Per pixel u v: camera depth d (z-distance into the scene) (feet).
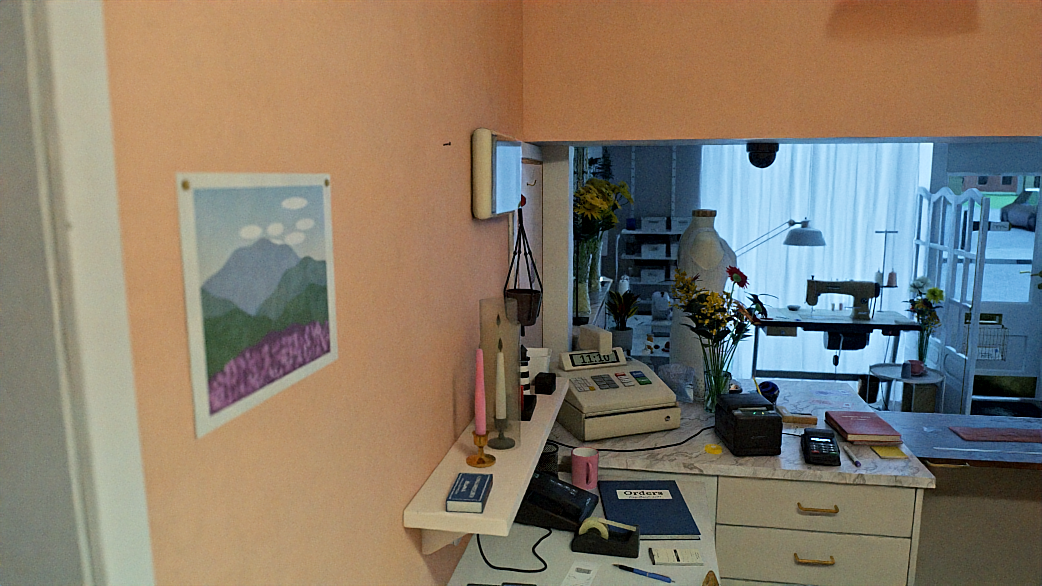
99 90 1.649
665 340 14.236
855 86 6.604
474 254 5.396
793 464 6.388
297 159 2.686
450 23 4.628
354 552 3.290
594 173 12.624
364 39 3.273
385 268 3.604
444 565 4.774
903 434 7.545
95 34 1.631
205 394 2.146
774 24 6.659
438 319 4.522
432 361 4.417
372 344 3.457
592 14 6.963
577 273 9.141
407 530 4.019
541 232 8.195
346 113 3.103
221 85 2.199
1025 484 8.059
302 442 2.775
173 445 2.013
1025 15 6.241
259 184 2.418
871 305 17.485
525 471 4.447
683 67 6.875
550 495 5.611
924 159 17.188
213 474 2.204
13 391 1.650
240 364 2.329
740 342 17.966
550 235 8.301
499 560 5.131
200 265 2.109
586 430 6.880
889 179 16.743
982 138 6.834
